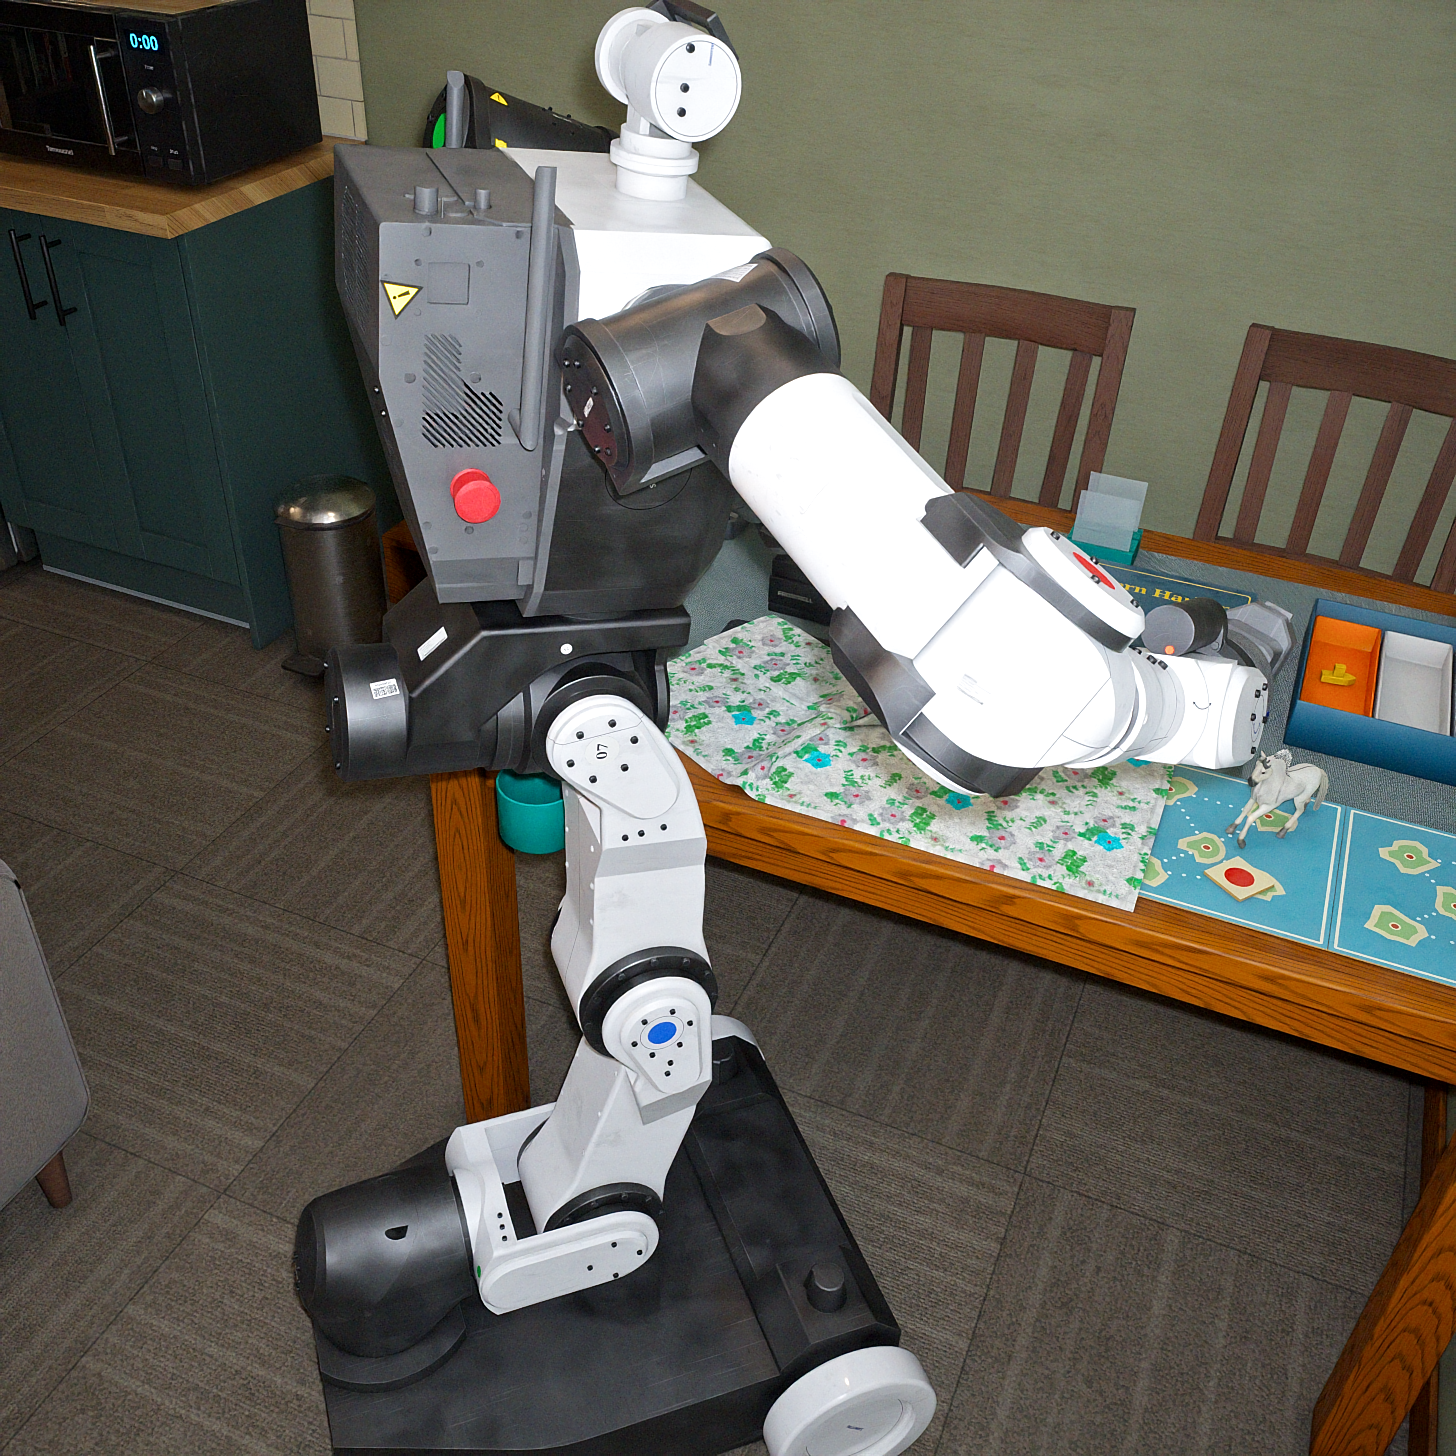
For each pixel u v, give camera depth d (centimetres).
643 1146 158.2
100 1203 196.5
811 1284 163.4
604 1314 166.9
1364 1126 214.1
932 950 241.3
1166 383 258.5
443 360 95.5
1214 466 234.9
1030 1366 181.5
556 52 271.3
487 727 119.0
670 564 110.2
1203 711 87.3
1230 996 143.1
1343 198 231.6
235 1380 176.8
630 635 117.4
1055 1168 206.2
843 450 76.7
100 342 280.6
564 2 265.6
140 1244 191.6
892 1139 209.4
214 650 308.4
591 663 121.1
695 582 114.0
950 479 252.4
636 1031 139.9
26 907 169.0
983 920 150.7
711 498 106.9
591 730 118.7
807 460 77.3
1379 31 217.7
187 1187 199.0
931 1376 180.0
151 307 270.5
